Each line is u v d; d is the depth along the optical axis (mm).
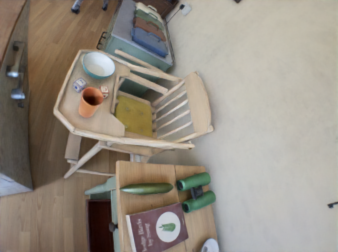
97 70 534
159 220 384
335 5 321
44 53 1070
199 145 746
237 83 645
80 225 782
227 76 697
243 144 568
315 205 318
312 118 383
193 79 684
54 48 1160
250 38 622
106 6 1899
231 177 574
